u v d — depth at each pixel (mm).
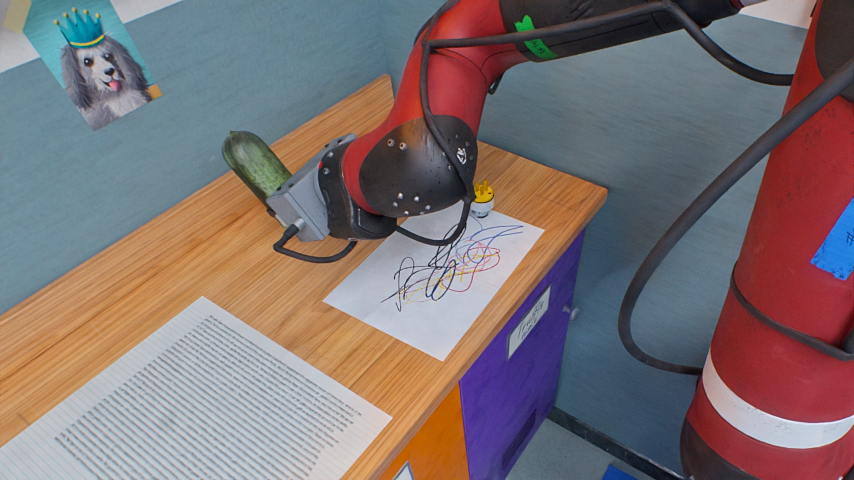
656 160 833
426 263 797
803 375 311
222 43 736
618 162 874
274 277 781
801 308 287
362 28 931
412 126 464
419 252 811
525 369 1082
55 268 681
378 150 482
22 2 543
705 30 670
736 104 709
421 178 468
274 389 661
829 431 345
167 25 668
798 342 299
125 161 696
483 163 954
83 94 623
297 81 866
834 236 255
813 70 235
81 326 726
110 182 692
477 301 749
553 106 872
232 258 806
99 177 678
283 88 849
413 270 788
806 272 274
